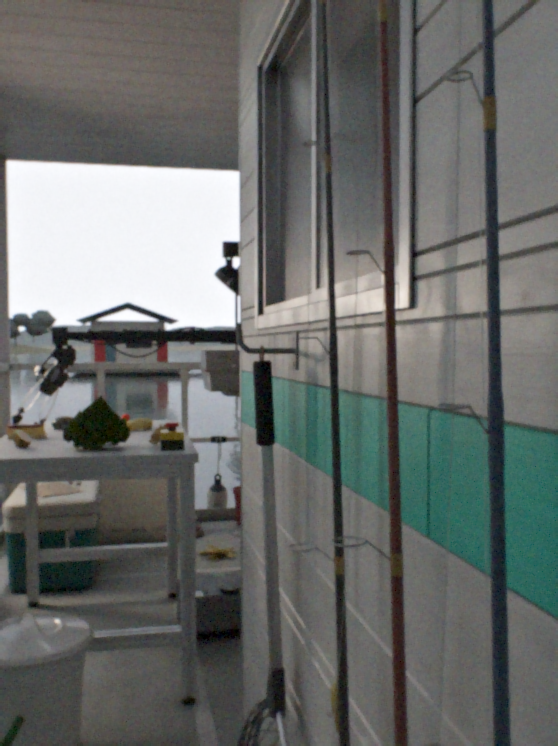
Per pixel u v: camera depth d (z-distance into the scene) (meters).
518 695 0.523
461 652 0.612
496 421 0.427
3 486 4.186
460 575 0.613
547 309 0.487
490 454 0.430
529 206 0.503
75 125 3.559
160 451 2.153
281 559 1.326
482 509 0.574
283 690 1.186
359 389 0.872
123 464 2.079
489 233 0.423
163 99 3.188
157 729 2.015
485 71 0.420
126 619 2.831
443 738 0.649
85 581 3.180
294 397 1.210
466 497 0.601
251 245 1.606
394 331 0.592
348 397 0.916
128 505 3.912
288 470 1.261
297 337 1.178
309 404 1.111
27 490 2.943
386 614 0.789
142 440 2.409
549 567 0.483
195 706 2.146
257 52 1.484
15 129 3.621
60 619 1.908
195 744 1.939
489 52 0.419
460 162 0.605
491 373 0.427
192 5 2.312
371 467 0.833
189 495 2.136
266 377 1.171
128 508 3.913
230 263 2.594
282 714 1.175
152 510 3.939
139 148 3.971
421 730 0.698
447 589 0.638
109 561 3.600
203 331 2.696
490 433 0.429
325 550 1.030
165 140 3.819
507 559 0.537
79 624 1.904
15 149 3.986
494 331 0.425
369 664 0.847
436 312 0.655
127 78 2.938
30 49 2.650
